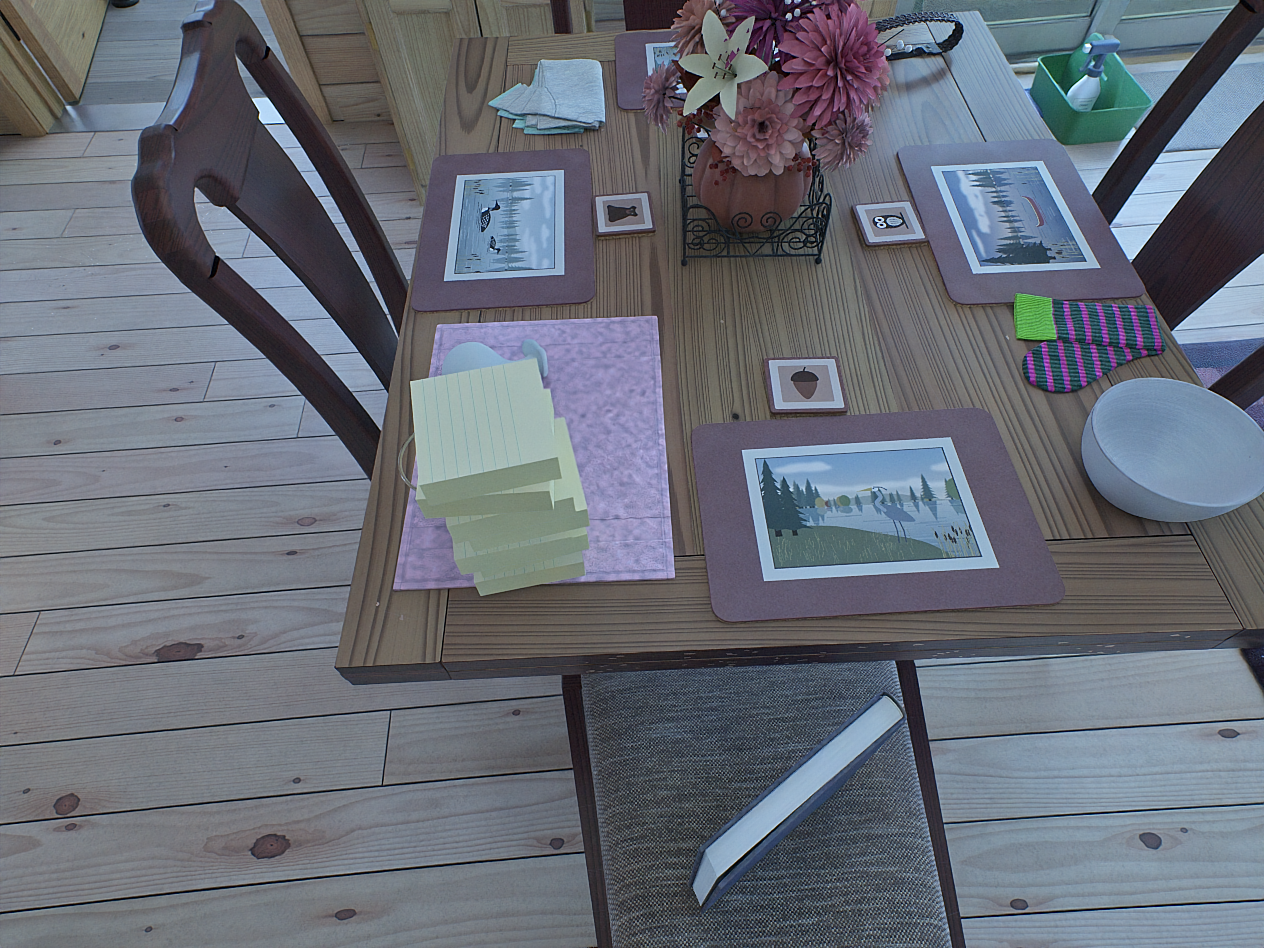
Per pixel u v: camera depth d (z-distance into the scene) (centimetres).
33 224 225.1
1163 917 119.8
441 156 109.7
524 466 54.2
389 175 235.8
